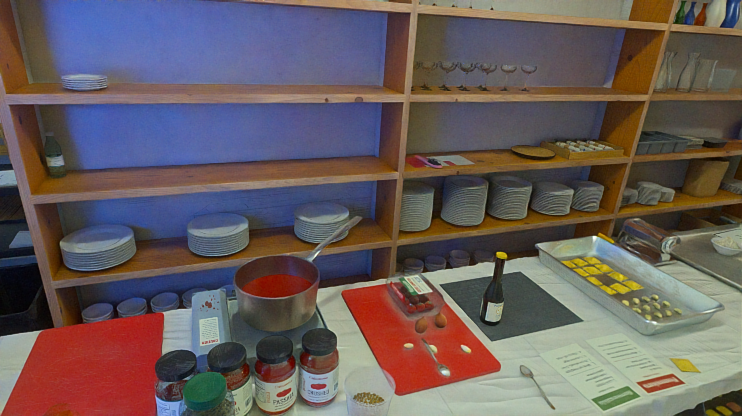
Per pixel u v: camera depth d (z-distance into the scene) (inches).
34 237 74.97
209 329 43.86
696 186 139.02
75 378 41.25
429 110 107.44
